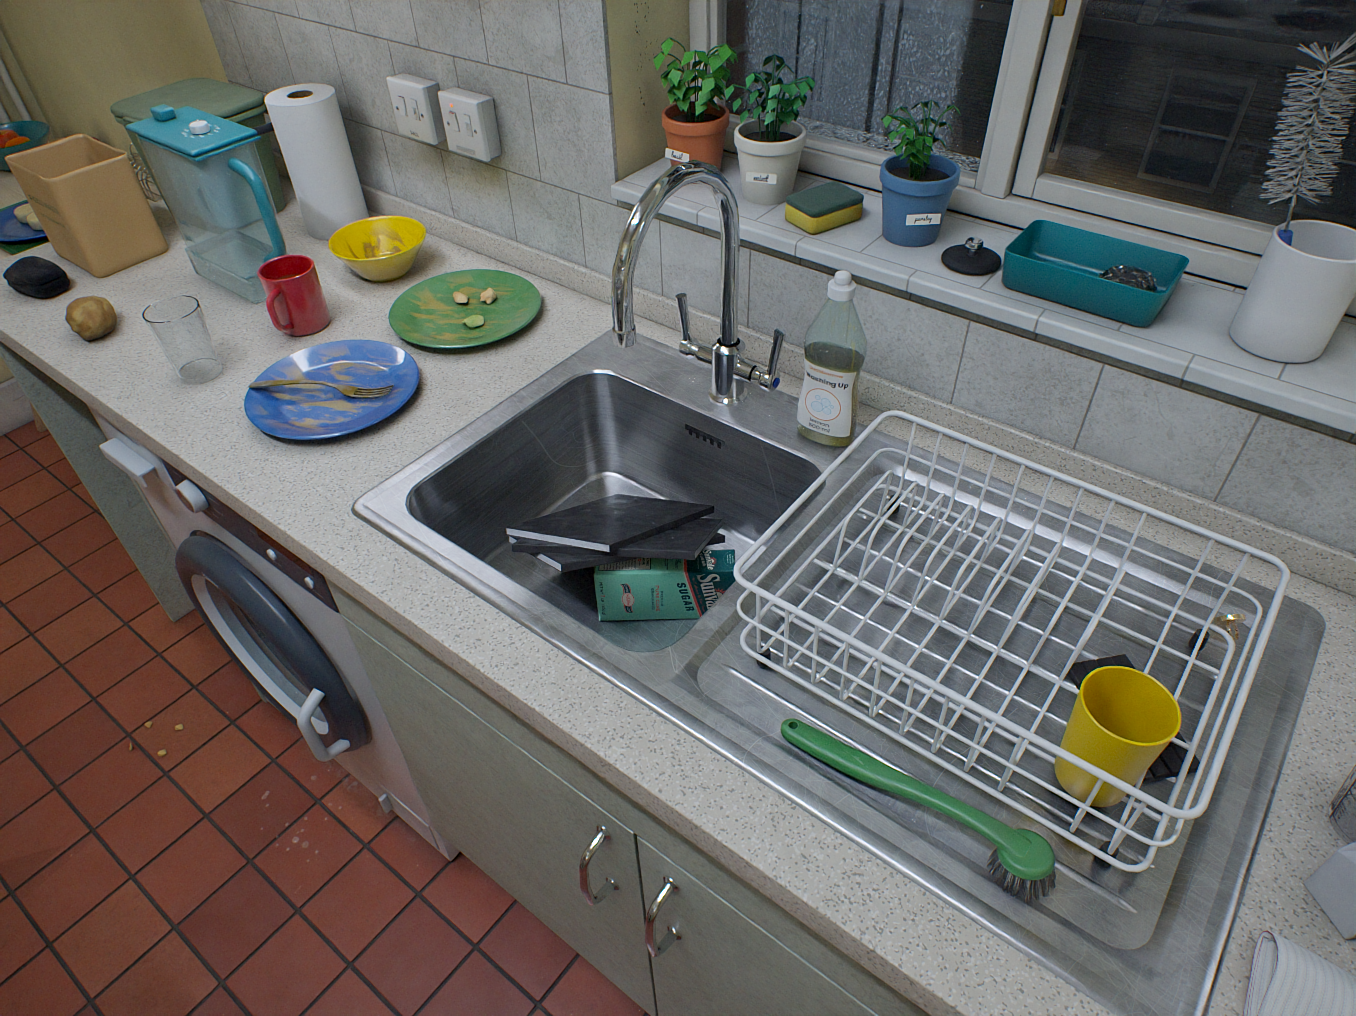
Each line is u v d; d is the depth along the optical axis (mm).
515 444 1190
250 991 1498
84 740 1871
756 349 1237
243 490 1078
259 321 1370
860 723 819
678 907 960
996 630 895
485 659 880
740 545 1231
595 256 1349
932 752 762
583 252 1361
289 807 1746
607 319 1348
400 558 986
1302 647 860
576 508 1215
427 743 1239
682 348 1178
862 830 735
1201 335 913
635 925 1101
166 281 1473
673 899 955
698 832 754
